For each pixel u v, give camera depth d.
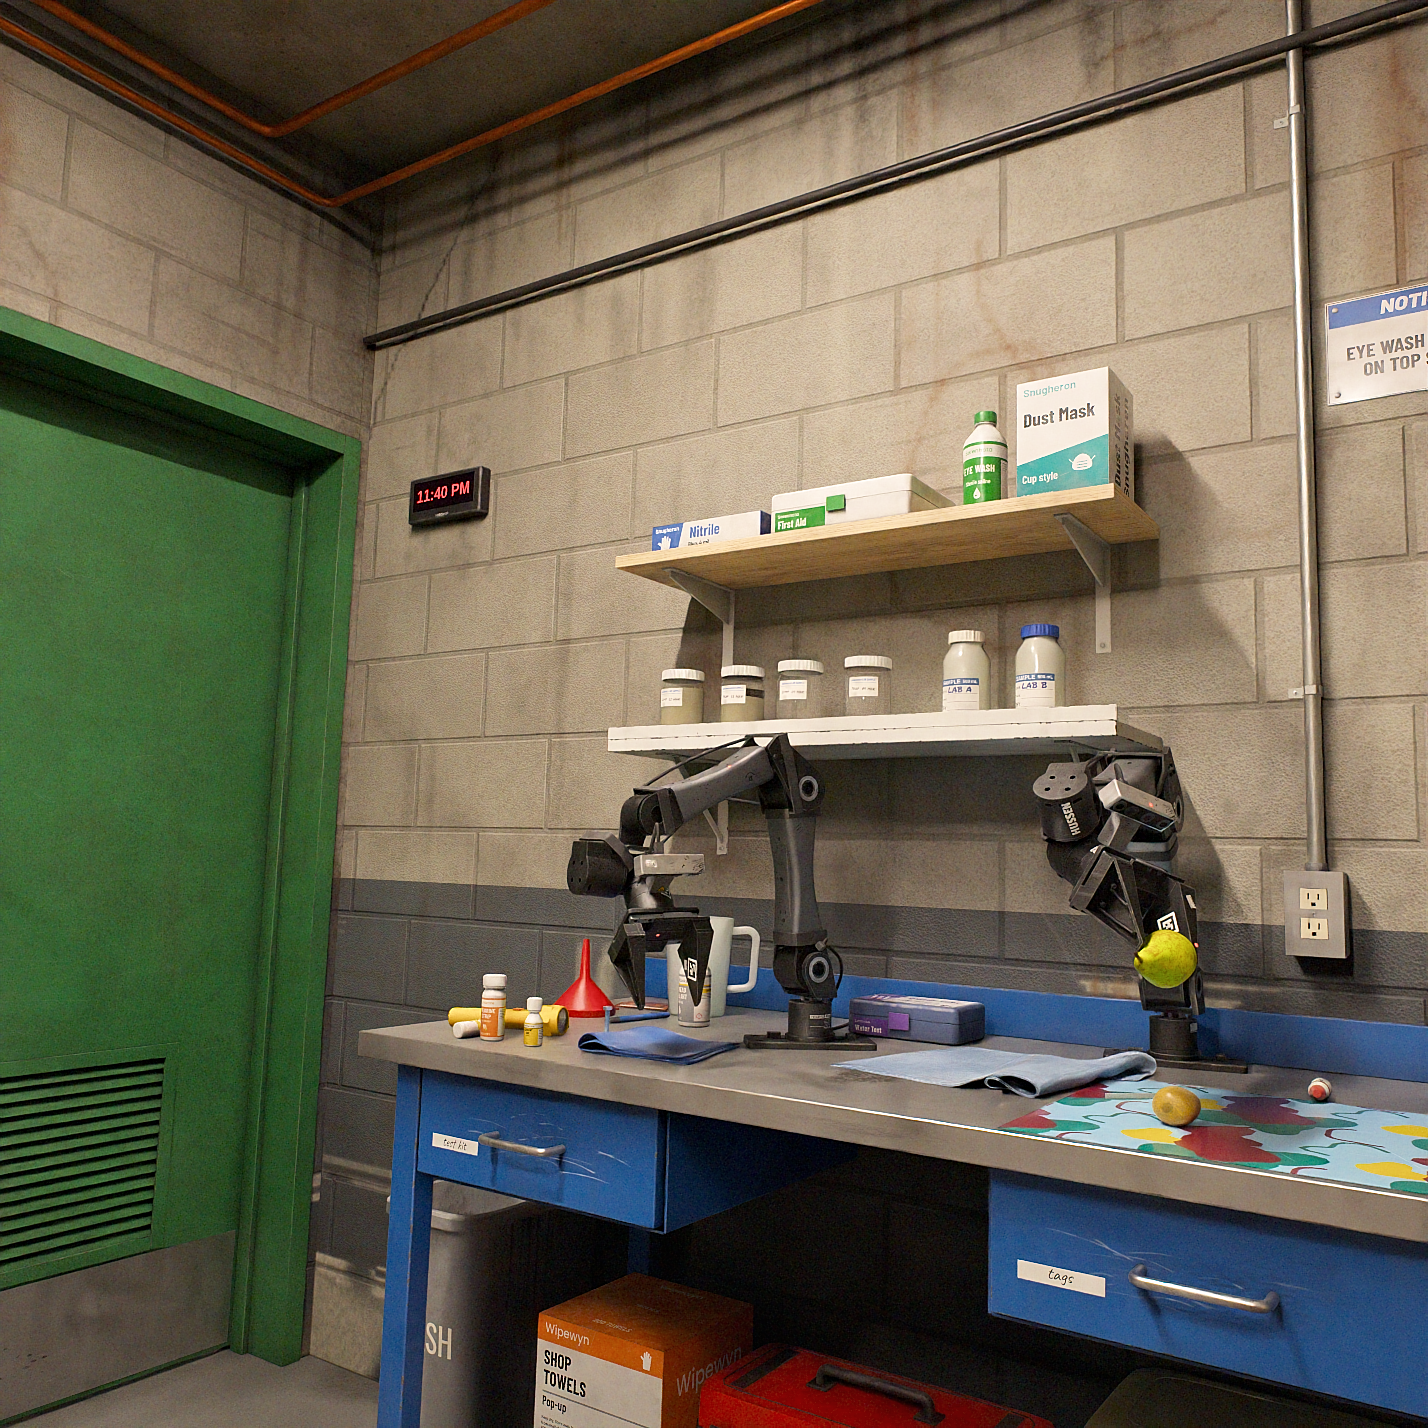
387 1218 2.715
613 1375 1.844
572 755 2.563
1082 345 2.033
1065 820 1.332
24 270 2.371
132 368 2.537
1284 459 1.833
